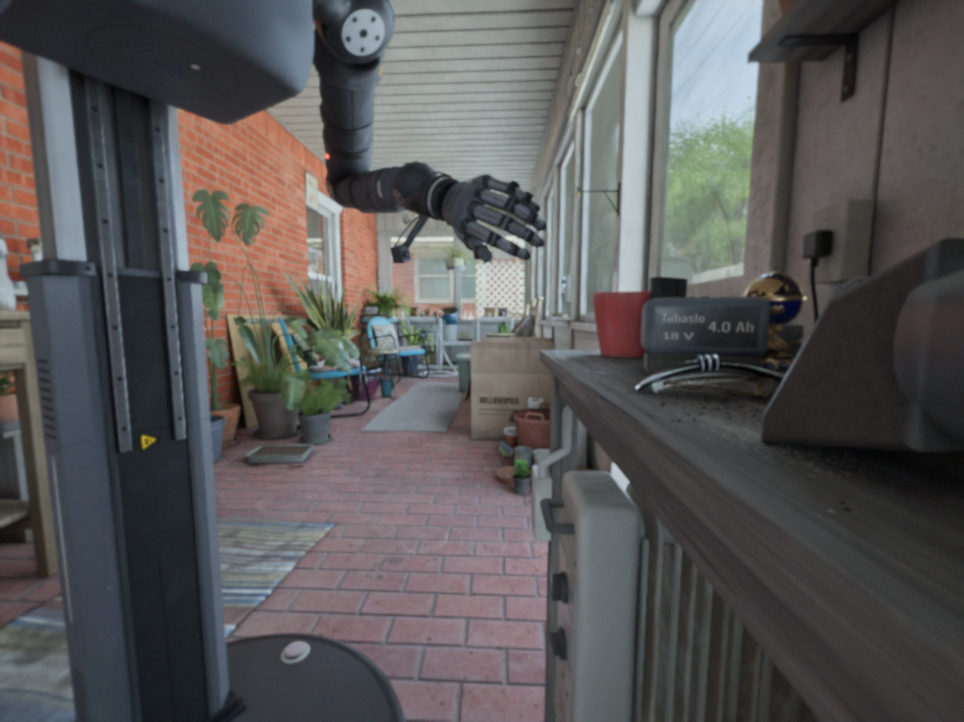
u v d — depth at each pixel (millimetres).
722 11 1227
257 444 2890
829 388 160
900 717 83
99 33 380
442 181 578
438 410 3922
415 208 617
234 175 3311
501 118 3910
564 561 638
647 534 575
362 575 1420
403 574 1426
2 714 912
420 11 2543
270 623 1196
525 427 2572
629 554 539
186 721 587
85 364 475
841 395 155
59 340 467
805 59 697
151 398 530
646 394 324
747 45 1102
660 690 638
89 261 472
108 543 502
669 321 412
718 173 1243
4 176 1769
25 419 1349
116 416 500
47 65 448
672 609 585
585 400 378
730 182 1179
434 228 7148
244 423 3416
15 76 1807
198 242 2918
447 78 3254
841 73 666
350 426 3372
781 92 770
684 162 1471
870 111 614
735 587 189
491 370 2940
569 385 462
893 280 137
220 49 403
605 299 618
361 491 2107
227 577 1400
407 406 4100
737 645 584
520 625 1190
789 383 178
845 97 654
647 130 1725
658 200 1661
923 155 537
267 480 2249
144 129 512
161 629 554
